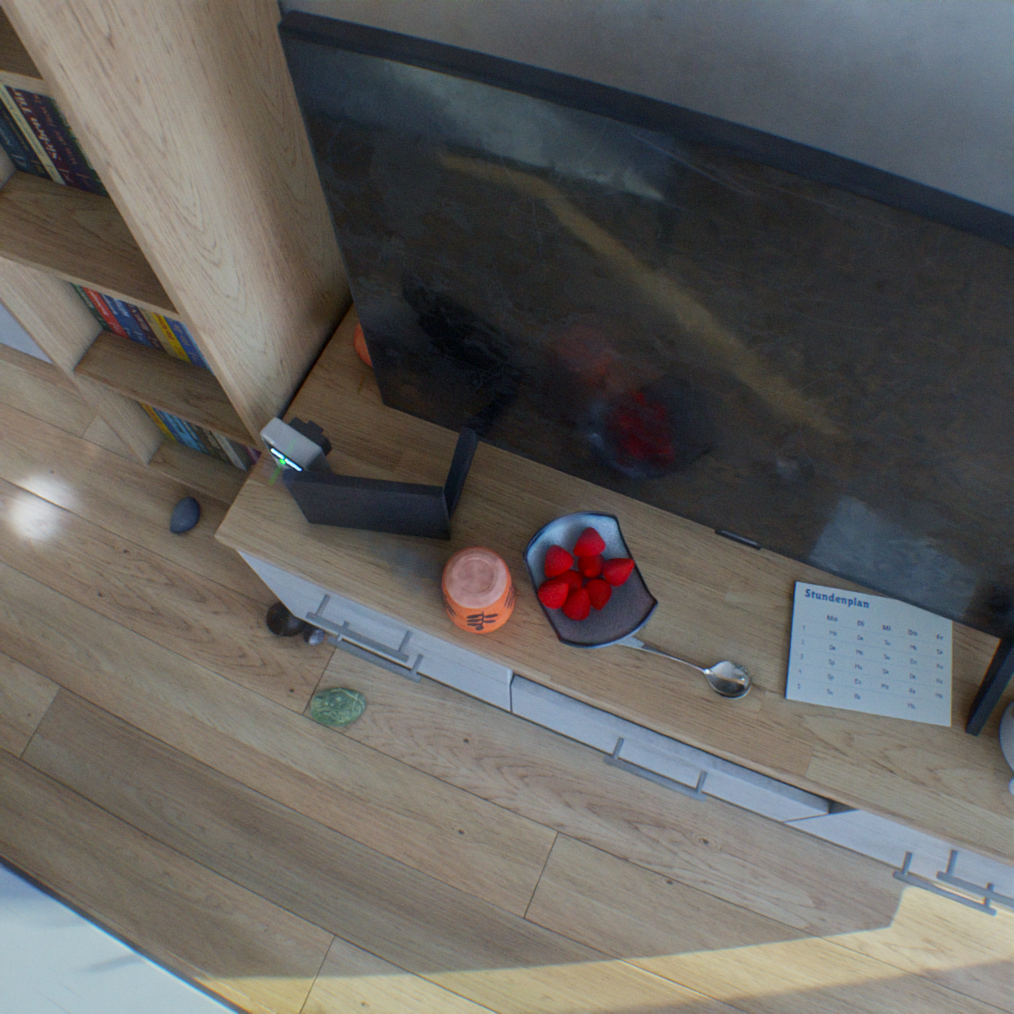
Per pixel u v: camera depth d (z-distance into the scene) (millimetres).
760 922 1274
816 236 542
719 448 828
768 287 604
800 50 642
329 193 724
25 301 1124
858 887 1291
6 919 1086
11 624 1510
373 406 1149
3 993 1045
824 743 945
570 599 980
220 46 747
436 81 560
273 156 905
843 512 833
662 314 685
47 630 1504
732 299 633
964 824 899
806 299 598
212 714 1436
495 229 677
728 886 1300
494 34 754
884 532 832
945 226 488
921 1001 1213
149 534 1584
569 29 717
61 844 1341
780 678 979
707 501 936
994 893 952
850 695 964
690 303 658
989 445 645
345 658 1476
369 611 1117
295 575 1064
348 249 790
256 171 886
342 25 567
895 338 591
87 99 623
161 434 1573
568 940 1273
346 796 1375
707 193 551
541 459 1021
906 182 493
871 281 554
